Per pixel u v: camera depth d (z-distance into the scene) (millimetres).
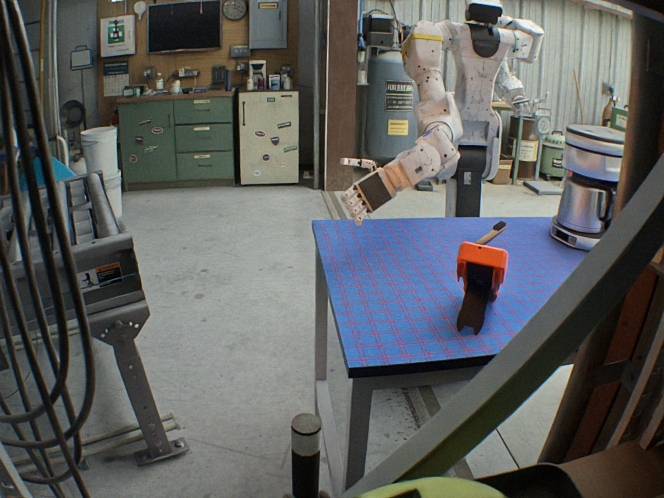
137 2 4092
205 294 2633
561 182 4823
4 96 302
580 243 1283
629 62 5086
